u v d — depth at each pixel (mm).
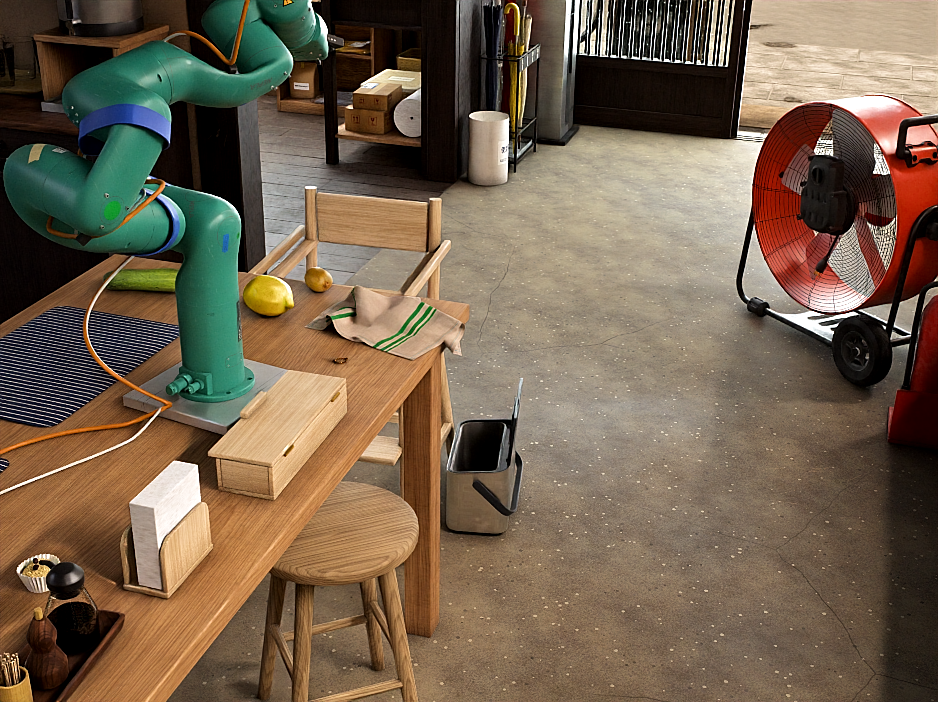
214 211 1813
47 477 1750
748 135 6101
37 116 3098
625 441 3333
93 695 1347
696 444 3325
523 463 3219
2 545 1598
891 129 3559
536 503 3047
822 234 3982
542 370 3712
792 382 3668
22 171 1563
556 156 5720
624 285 4325
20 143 3074
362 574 2043
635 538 2917
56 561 1529
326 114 5450
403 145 5840
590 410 3488
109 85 1547
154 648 1420
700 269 4474
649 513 3015
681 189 5309
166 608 1487
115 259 2506
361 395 1991
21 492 1713
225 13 1723
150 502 1464
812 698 2428
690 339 3929
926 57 7814
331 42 1949
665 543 2901
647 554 2859
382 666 2476
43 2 3403
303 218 4894
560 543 2893
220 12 1724
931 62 7684
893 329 3912
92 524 1645
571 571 2794
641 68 6017
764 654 2545
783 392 3609
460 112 5269
